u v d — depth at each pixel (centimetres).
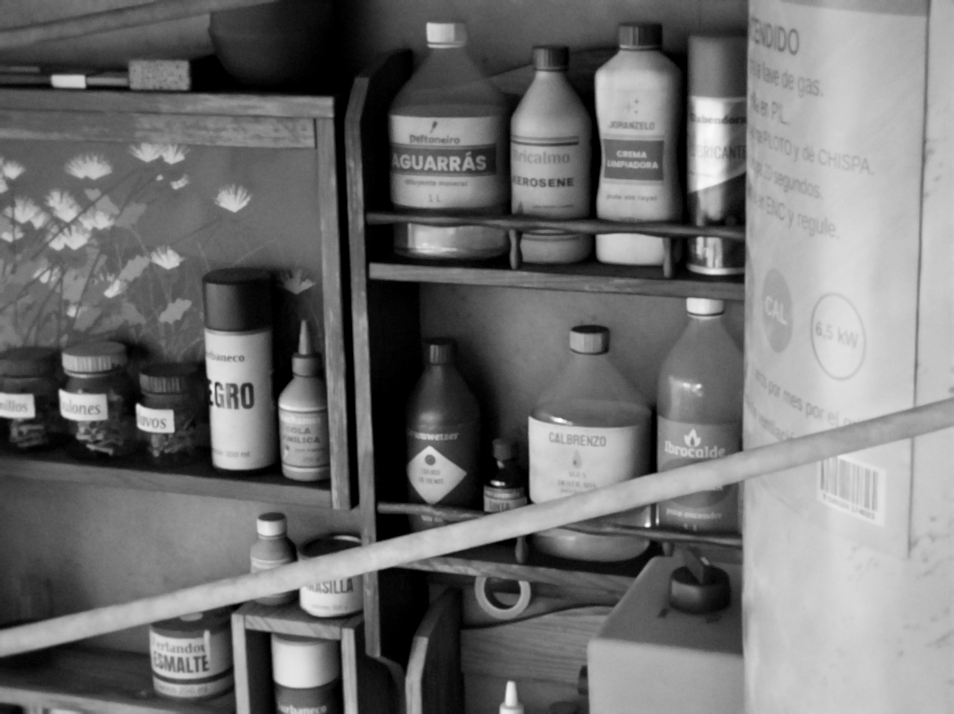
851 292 87.1
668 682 106.1
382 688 192.1
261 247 188.2
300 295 188.1
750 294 97.9
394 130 170.8
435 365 177.7
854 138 85.4
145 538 202.6
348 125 169.2
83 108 178.8
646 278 163.9
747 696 103.3
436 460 177.9
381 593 180.6
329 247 175.7
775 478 95.3
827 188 87.5
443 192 169.9
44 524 206.6
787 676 96.3
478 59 176.9
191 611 25.2
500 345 183.3
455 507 176.0
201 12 31.5
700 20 169.1
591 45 173.0
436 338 179.5
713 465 23.0
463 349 184.7
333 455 180.9
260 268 188.8
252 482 184.8
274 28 171.9
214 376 184.6
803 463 22.8
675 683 105.9
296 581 24.7
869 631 89.8
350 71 181.6
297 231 186.5
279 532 189.3
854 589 90.2
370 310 173.6
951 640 86.3
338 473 181.2
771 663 98.2
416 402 178.1
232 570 199.9
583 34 173.0
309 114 171.1
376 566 24.4
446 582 190.2
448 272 169.9
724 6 168.0
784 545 95.2
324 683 190.5
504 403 184.6
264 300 183.4
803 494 92.6
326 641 189.8
